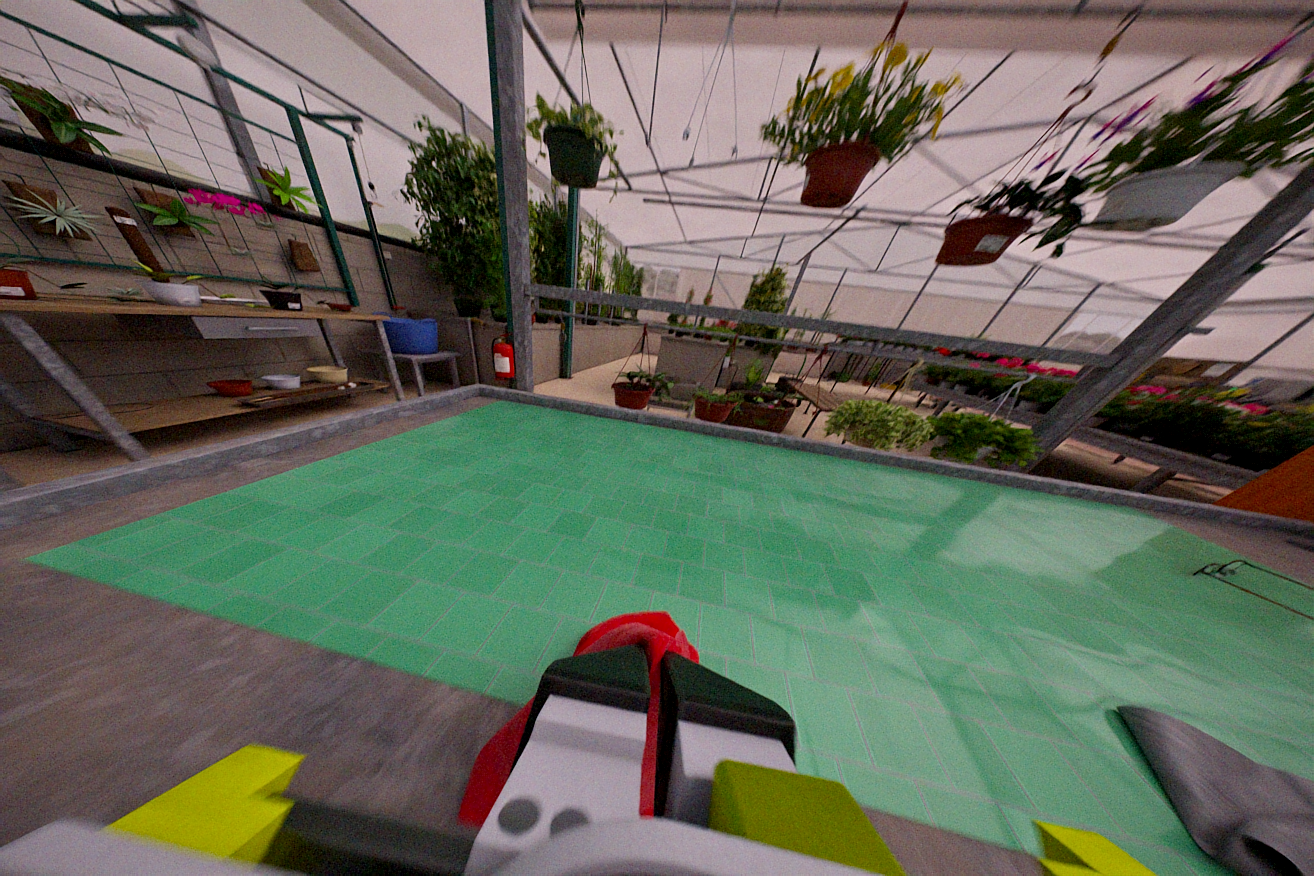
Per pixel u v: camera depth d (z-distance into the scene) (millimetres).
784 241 6375
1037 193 529
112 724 165
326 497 355
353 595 248
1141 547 476
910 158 3576
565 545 330
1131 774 199
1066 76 2424
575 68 2234
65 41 1054
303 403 1972
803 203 678
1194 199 524
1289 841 169
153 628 210
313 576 260
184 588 237
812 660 244
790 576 327
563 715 61
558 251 3226
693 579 307
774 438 703
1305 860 164
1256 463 1316
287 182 1579
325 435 482
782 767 57
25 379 1168
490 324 2419
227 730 168
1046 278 5910
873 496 528
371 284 2192
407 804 152
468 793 154
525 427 629
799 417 3238
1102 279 5706
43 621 206
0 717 163
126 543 268
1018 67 2332
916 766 190
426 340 2213
